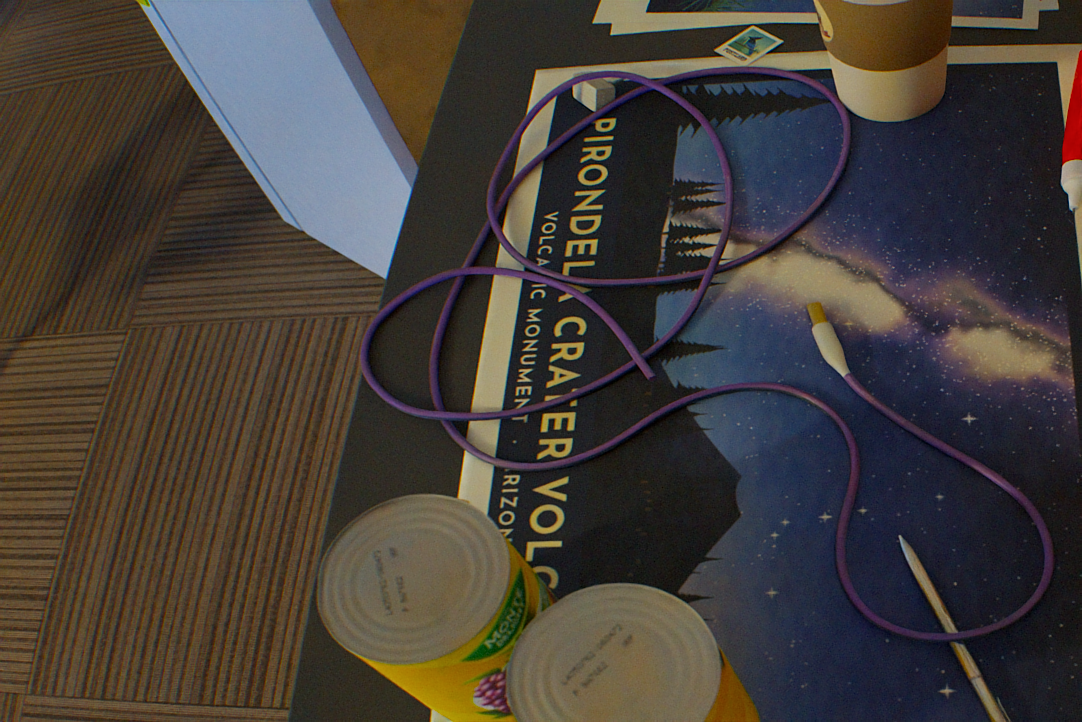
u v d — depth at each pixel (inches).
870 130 28.49
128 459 65.54
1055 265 26.81
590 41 30.01
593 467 24.91
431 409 25.56
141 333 69.20
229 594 62.00
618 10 30.40
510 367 25.93
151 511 64.12
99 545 63.28
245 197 73.38
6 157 76.45
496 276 26.93
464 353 26.12
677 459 24.96
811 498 24.56
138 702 59.47
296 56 48.87
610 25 30.24
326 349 68.28
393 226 60.65
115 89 78.56
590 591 19.53
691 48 29.79
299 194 65.25
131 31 81.27
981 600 23.64
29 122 77.83
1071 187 27.09
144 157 75.40
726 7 30.33
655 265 26.95
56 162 75.80
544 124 28.82
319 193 63.02
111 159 75.53
